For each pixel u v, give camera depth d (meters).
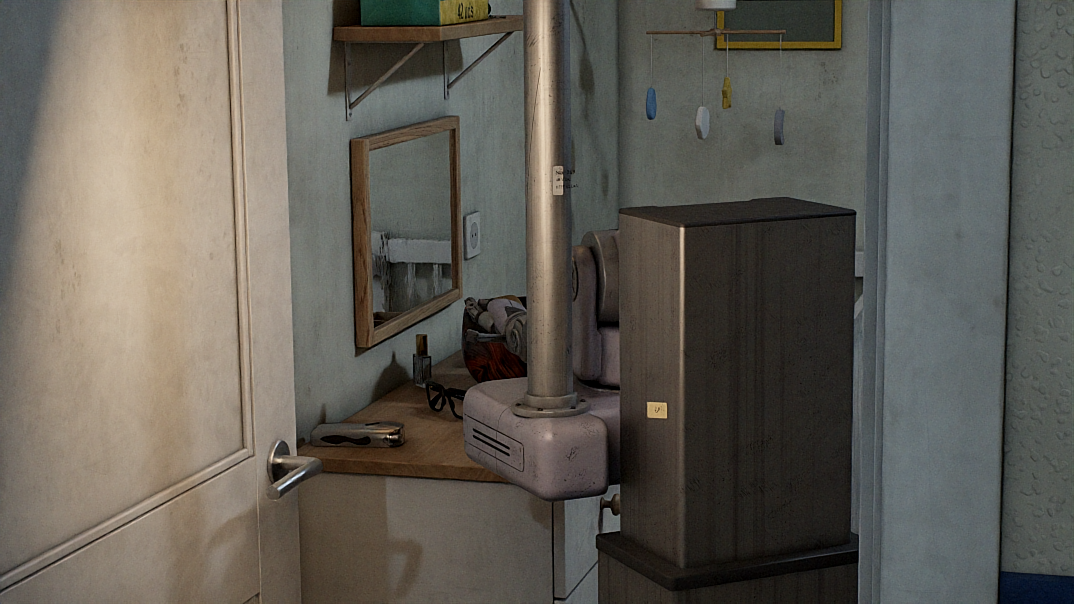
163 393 2.101
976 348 1.194
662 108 5.001
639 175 5.045
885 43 1.190
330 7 3.147
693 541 2.185
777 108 4.923
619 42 5.002
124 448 2.027
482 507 2.943
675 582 2.156
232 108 2.218
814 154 4.918
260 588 2.322
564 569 2.926
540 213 2.252
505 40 4.064
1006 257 1.182
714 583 2.177
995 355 1.191
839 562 2.241
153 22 2.048
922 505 1.218
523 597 2.949
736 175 4.979
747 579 2.194
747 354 2.178
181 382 2.138
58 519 1.913
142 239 2.045
